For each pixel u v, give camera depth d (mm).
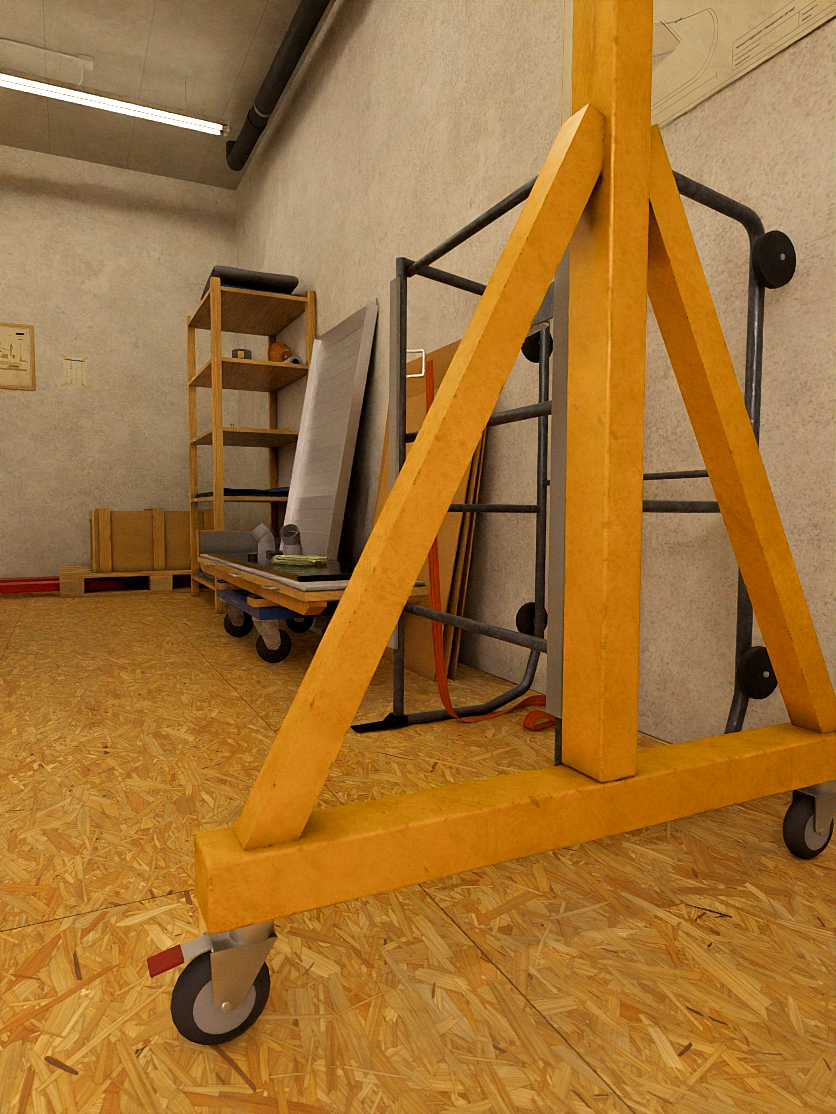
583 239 878
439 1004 783
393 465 1746
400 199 2918
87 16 3638
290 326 4364
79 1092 664
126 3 3545
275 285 3929
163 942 895
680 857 1118
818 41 1308
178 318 5475
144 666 2490
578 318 891
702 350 928
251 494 3885
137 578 5454
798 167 1349
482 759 1559
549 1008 777
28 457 5092
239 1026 720
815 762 1052
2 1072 687
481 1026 750
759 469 987
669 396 1651
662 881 1045
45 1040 729
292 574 2156
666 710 1684
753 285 1327
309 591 1971
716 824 1236
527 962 856
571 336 904
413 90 2787
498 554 2323
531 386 2136
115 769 1495
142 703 2010
